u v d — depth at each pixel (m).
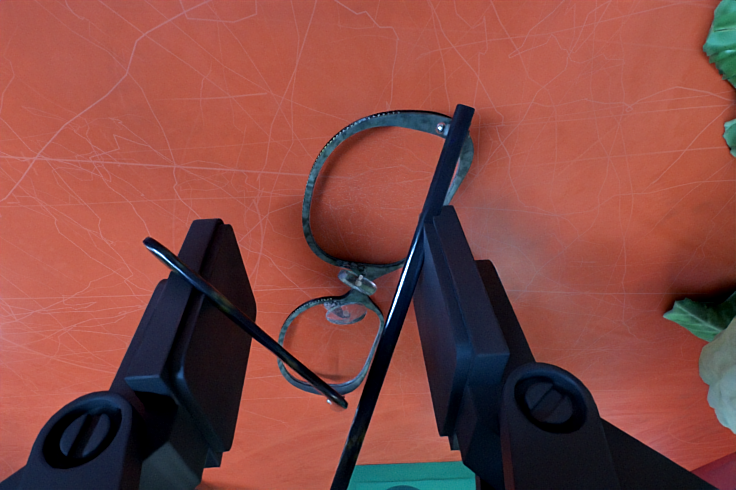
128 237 0.114
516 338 0.070
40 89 0.084
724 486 0.295
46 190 0.102
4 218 0.107
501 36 0.083
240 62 0.083
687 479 0.052
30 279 0.124
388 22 0.079
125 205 0.106
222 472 0.256
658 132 0.101
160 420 0.060
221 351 0.077
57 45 0.079
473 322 0.062
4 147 0.093
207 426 0.070
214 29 0.078
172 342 0.061
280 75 0.085
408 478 0.258
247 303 0.097
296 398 0.191
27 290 0.127
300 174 0.103
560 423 0.053
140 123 0.091
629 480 0.052
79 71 0.082
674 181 0.112
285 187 0.106
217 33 0.079
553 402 0.057
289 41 0.081
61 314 0.136
